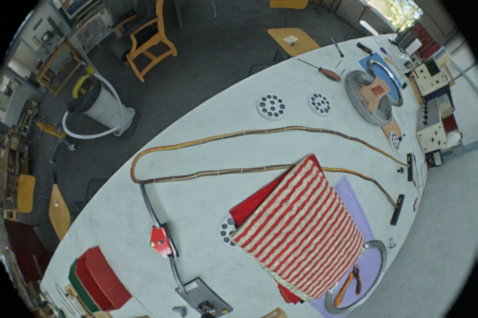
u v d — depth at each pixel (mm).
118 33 900
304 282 224
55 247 815
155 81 1335
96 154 1160
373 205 290
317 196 258
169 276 243
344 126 325
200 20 1584
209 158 294
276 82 336
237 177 290
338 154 309
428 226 203
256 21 1612
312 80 345
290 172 268
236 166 294
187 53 1422
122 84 1326
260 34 1539
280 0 613
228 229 264
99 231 247
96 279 159
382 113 301
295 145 307
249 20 1611
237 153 299
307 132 315
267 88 331
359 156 312
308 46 847
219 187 285
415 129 362
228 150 299
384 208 290
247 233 233
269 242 239
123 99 1287
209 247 263
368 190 297
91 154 1156
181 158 292
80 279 146
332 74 329
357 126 328
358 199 292
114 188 271
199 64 1389
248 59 1427
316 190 260
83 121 1221
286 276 226
